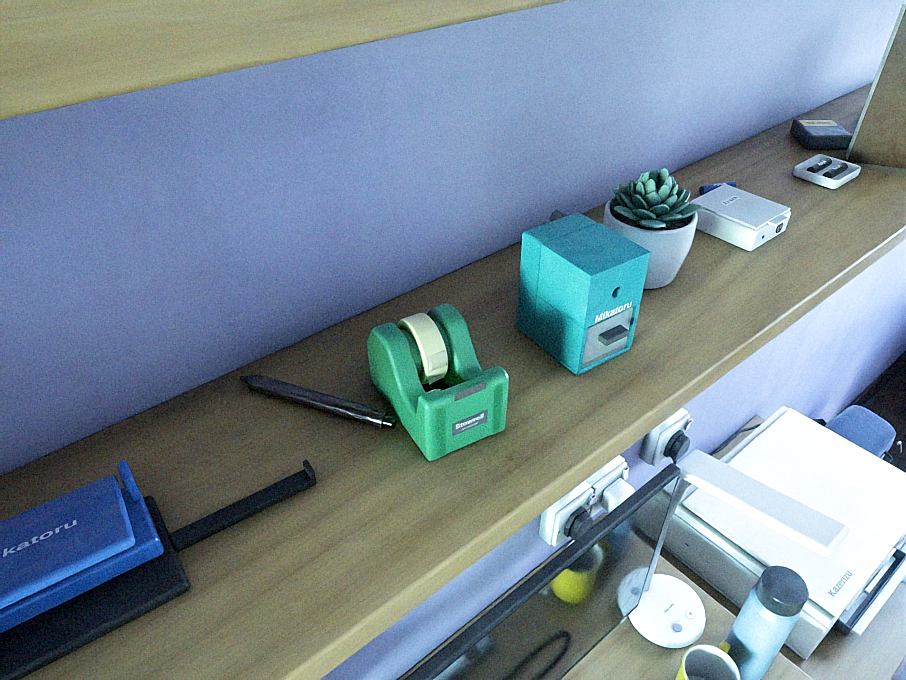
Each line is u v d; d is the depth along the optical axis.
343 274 0.562
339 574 0.389
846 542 1.183
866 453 1.348
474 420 0.450
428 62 0.514
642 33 0.662
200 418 0.491
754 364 1.437
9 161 0.367
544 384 0.518
